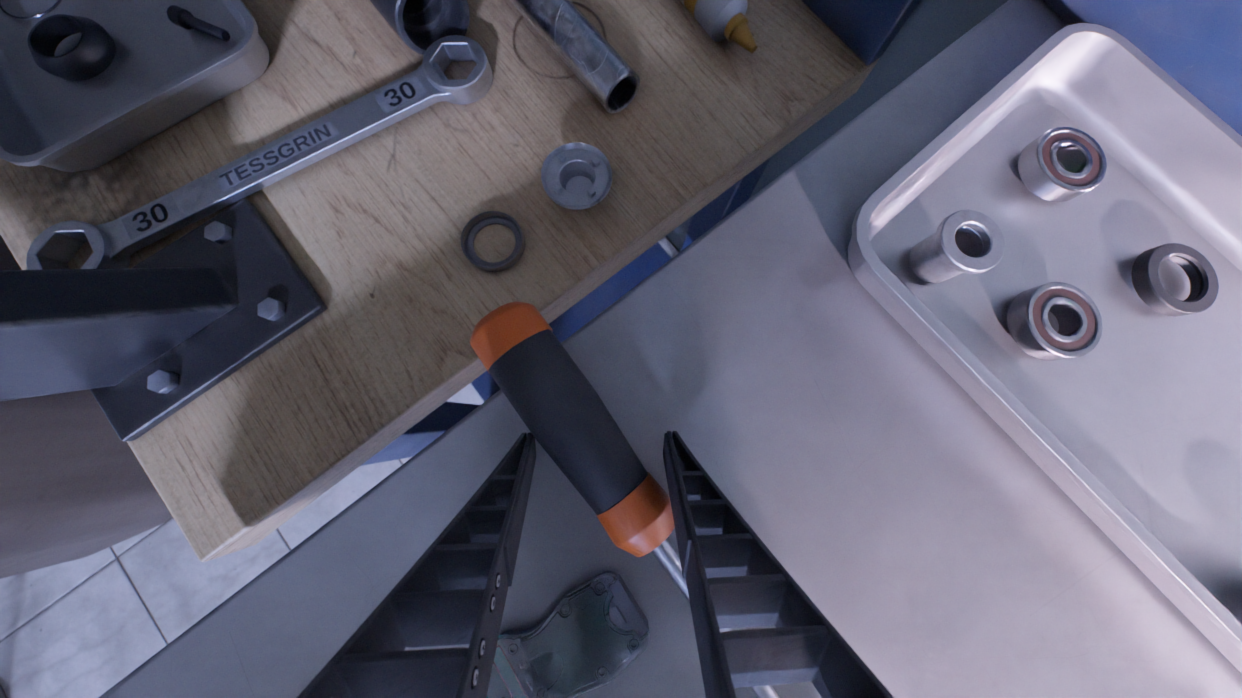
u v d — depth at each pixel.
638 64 0.339
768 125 0.333
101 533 0.665
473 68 0.332
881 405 0.195
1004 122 0.224
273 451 0.274
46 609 0.942
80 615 0.943
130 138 0.298
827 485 0.187
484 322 0.165
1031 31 0.237
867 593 0.179
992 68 0.232
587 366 0.192
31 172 0.301
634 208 0.316
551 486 0.182
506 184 0.315
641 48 0.342
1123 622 0.181
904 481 0.189
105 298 0.234
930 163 0.201
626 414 0.189
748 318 0.200
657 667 0.171
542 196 0.314
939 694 0.173
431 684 0.099
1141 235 0.215
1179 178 0.214
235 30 0.328
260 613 0.169
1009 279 0.207
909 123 0.223
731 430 0.190
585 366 0.192
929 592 0.180
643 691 0.169
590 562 0.177
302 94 0.322
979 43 0.234
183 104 0.302
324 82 0.324
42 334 0.215
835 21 0.344
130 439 0.267
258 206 0.304
